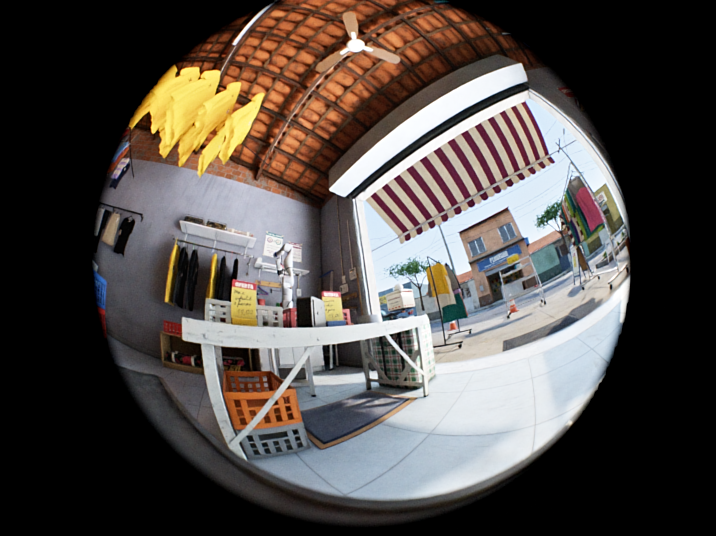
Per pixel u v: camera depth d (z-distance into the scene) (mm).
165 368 579
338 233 2918
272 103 1680
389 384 1135
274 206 2844
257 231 2464
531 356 643
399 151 1978
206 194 1903
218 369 555
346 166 2277
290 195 3190
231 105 764
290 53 919
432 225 3199
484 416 370
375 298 2193
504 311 3916
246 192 2492
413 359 963
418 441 374
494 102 994
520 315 2226
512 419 241
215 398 230
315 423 592
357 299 2295
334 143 2471
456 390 754
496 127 1590
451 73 1050
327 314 792
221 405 231
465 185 2536
